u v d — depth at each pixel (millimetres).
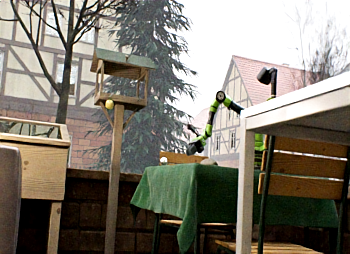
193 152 2236
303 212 1946
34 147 2238
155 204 2219
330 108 571
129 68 2888
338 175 1610
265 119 751
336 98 560
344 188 1607
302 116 638
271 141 1473
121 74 2919
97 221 2878
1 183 1070
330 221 1937
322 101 590
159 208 2127
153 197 2259
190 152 2225
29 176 2215
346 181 1602
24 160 2213
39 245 2715
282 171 1525
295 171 1543
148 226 3012
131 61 2668
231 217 1795
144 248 2985
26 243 2688
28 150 2225
